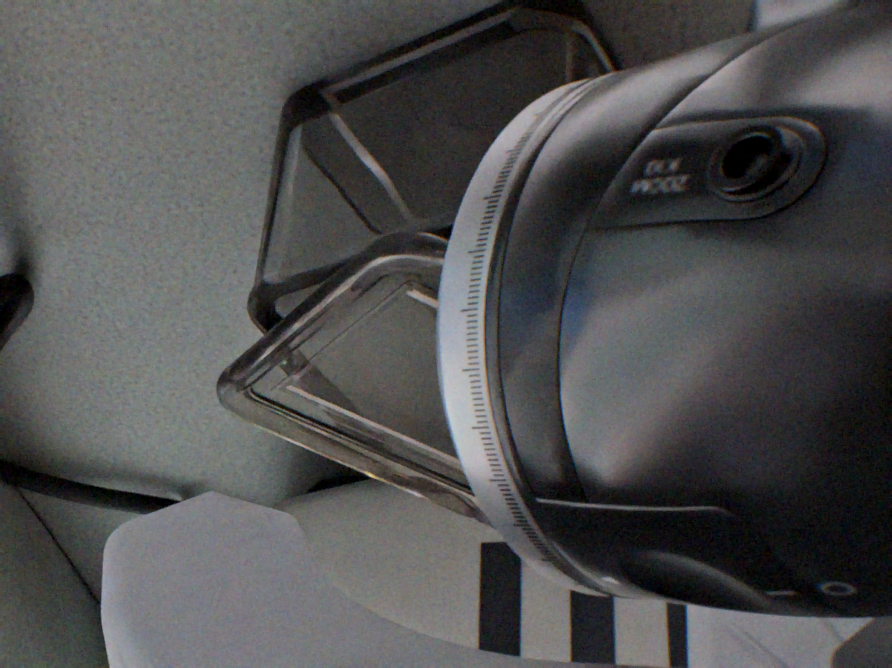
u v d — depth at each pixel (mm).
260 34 335
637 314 119
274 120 355
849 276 110
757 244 114
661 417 120
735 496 119
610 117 129
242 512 202
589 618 398
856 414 111
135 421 468
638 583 136
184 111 357
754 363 114
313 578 172
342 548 434
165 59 345
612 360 121
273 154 364
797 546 119
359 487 445
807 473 115
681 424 119
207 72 346
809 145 114
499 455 133
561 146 131
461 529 424
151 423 467
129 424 469
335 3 326
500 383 131
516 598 408
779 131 114
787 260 112
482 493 137
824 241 111
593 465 126
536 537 137
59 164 378
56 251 406
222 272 403
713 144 119
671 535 125
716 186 116
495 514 138
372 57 336
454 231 136
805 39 122
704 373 116
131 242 398
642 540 128
